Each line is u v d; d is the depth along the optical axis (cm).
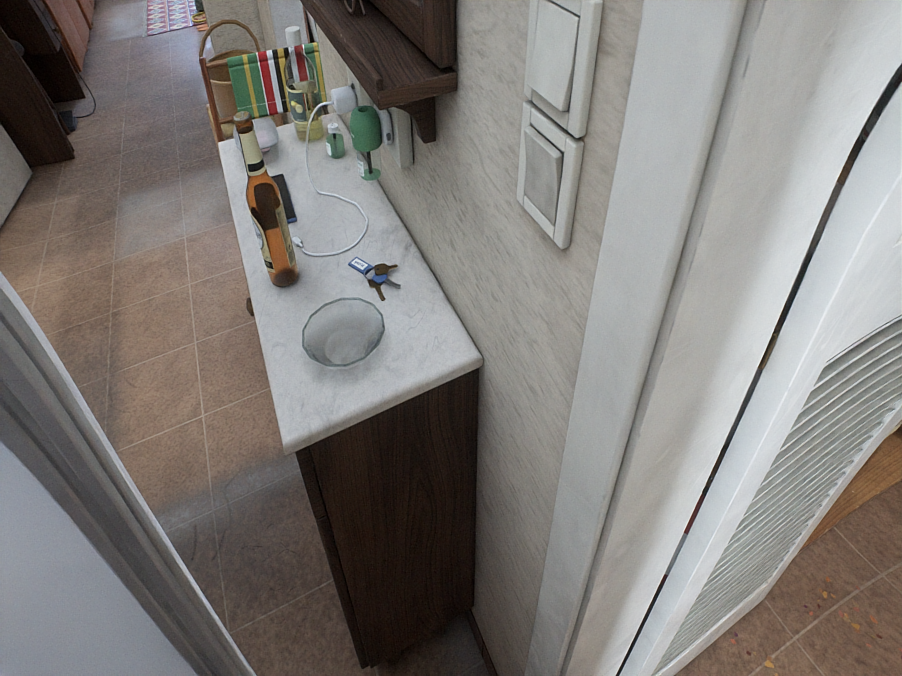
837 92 31.4
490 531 93.0
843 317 47.4
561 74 39.3
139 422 173.0
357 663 125.5
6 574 24.6
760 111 28.8
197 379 185.0
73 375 187.0
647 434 44.2
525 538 76.5
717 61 26.6
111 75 381.0
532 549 74.8
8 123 277.1
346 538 82.9
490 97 53.1
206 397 179.6
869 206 39.1
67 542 25.2
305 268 86.4
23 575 25.1
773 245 37.5
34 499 23.2
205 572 140.1
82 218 254.9
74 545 25.5
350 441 71.4
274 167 108.3
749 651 124.7
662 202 32.9
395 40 65.4
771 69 27.4
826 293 43.9
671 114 30.4
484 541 98.6
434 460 83.2
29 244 241.3
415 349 74.0
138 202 262.6
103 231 246.8
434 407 76.1
